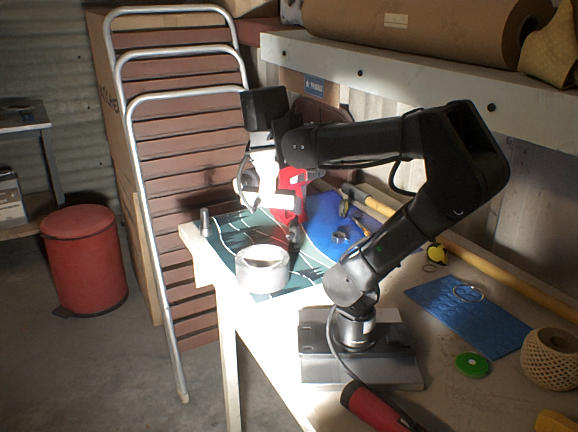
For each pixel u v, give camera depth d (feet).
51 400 5.584
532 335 2.399
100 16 5.380
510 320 2.824
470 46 2.346
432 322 2.837
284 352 2.617
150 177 5.239
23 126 6.882
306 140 2.267
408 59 2.685
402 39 2.743
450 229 4.119
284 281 3.137
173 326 5.334
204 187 5.520
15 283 7.737
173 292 5.378
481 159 1.783
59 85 8.537
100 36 5.631
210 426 5.248
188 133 5.380
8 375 5.940
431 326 2.805
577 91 1.917
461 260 3.456
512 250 3.593
